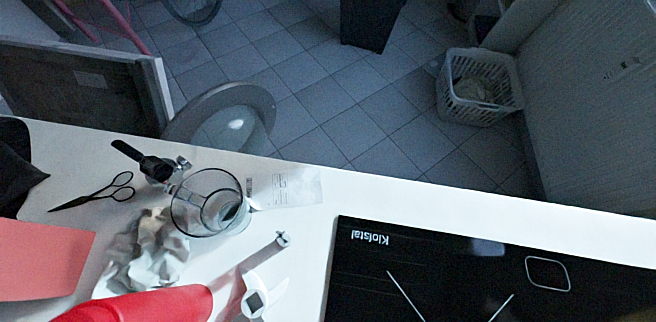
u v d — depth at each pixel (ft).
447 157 4.653
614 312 1.032
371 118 5.013
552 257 1.121
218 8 6.284
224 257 1.095
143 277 1.002
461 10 6.329
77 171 1.260
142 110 2.630
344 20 5.338
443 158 4.644
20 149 1.299
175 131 2.060
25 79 2.602
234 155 1.326
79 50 2.330
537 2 4.516
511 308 1.025
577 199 3.289
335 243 1.122
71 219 1.152
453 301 1.030
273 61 5.662
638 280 1.089
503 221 1.203
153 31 6.028
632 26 2.986
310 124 4.902
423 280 1.062
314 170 1.297
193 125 2.172
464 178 4.467
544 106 4.039
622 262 1.135
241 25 6.214
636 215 2.769
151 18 6.246
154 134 2.719
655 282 1.086
